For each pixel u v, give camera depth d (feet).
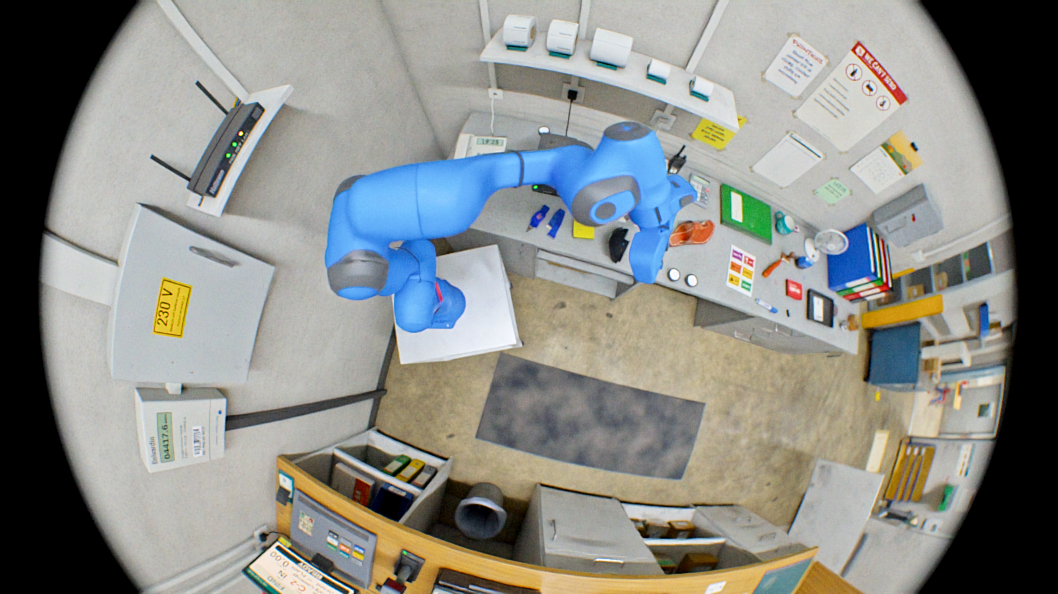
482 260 3.701
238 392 1.987
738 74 2.026
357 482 3.592
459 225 1.288
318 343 3.338
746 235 3.604
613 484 5.261
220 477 1.563
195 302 1.237
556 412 5.549
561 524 3.685
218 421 1.522
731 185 3.753
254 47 1.078
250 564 1.293
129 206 0.577
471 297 3.616
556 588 2.303
